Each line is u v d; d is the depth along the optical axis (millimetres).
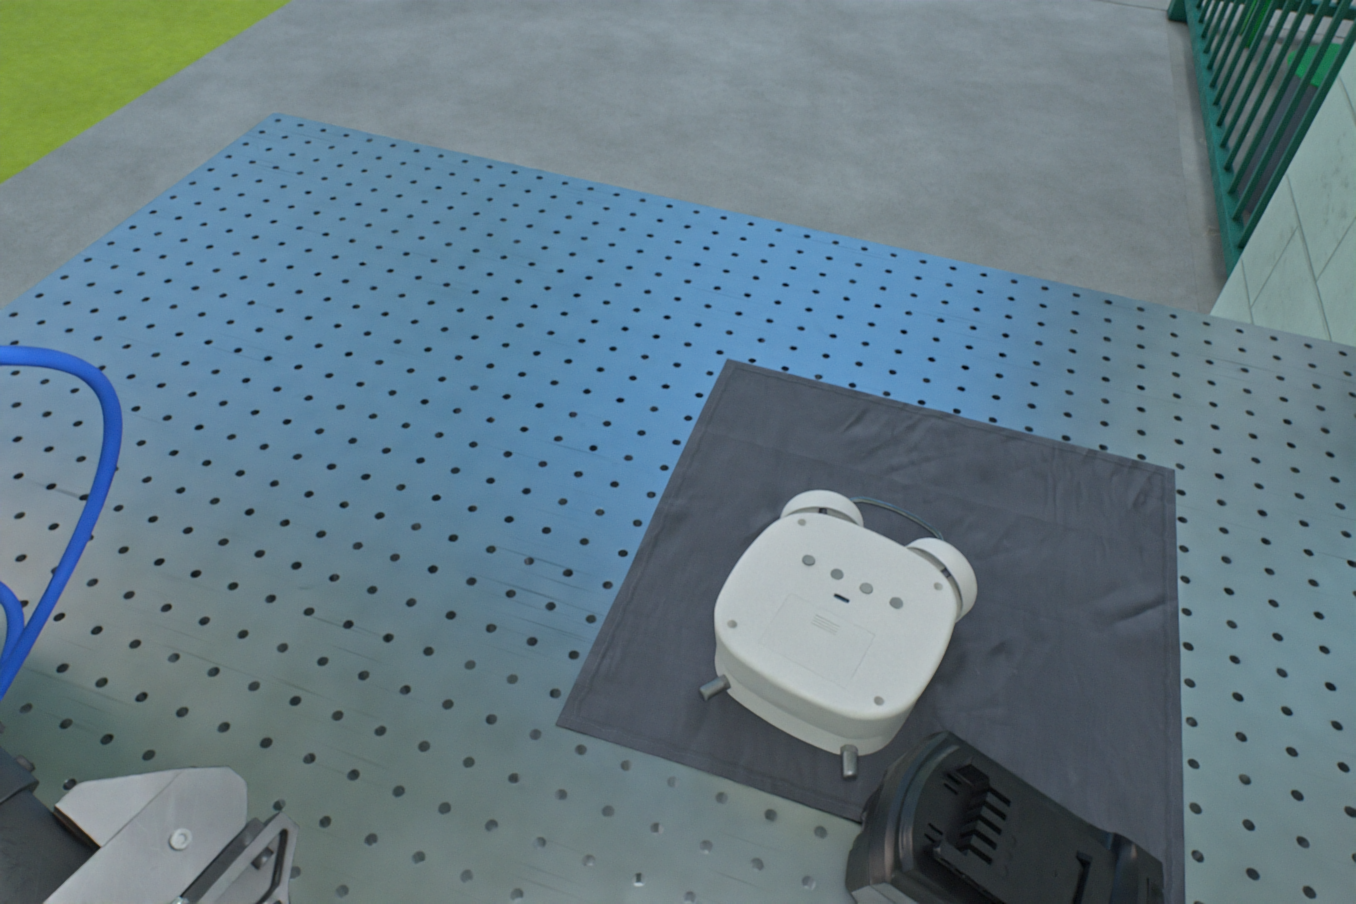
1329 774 507
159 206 834
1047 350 746
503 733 504
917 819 412
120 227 810
